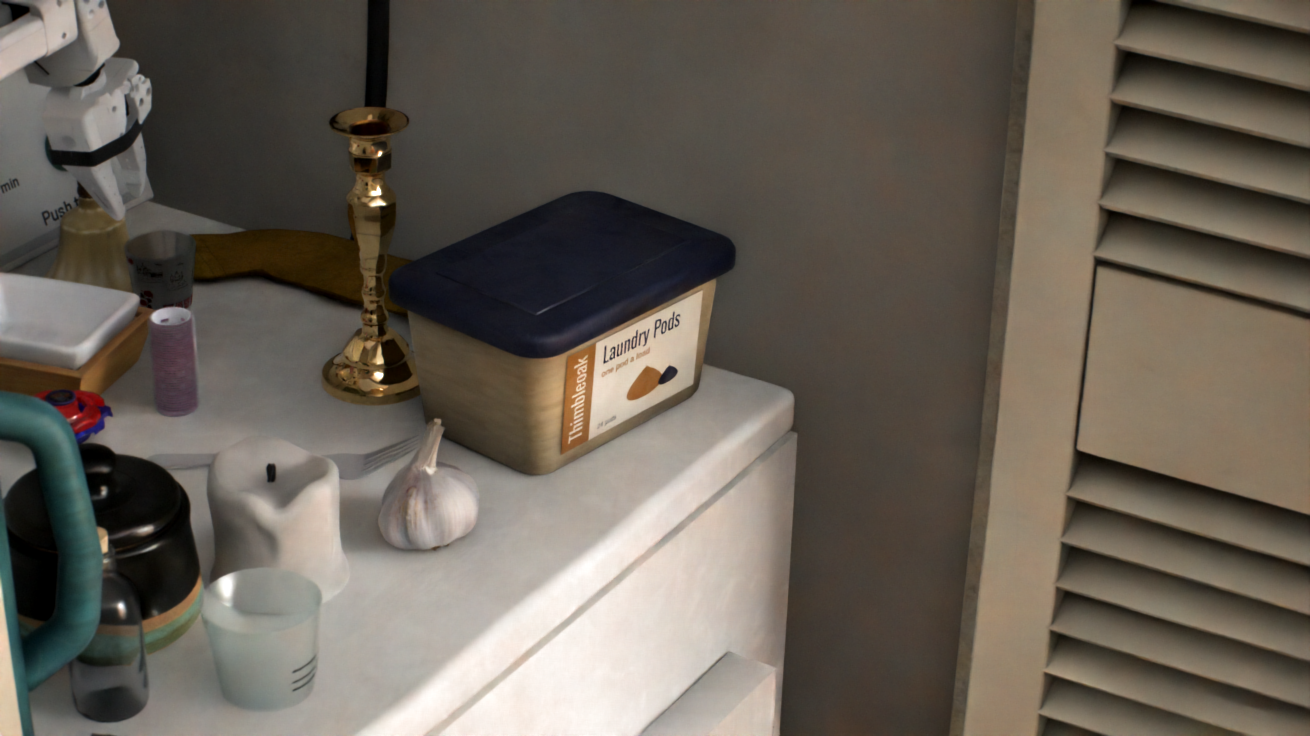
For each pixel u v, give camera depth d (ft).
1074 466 4.695
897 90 5.075
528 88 5.580
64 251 5.305
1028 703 4.952
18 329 5.040
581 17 5.424
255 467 4.271
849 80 5.127
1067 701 4.936
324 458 4.291
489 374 4.635
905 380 5.355
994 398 5.054
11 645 3.639
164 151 6.285
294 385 5.020
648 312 4.740
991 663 4.958
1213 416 4.478
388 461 4.686
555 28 5.473
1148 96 4.296
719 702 4.928
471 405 4.714
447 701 4.143
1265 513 4.557
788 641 5.828
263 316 5.298
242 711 4.004
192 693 4.044
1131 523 4.719
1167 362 4.482
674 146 5.431
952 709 5.437
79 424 4.648
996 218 5.073
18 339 4.818
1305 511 4.457
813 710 5.873
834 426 5.506
